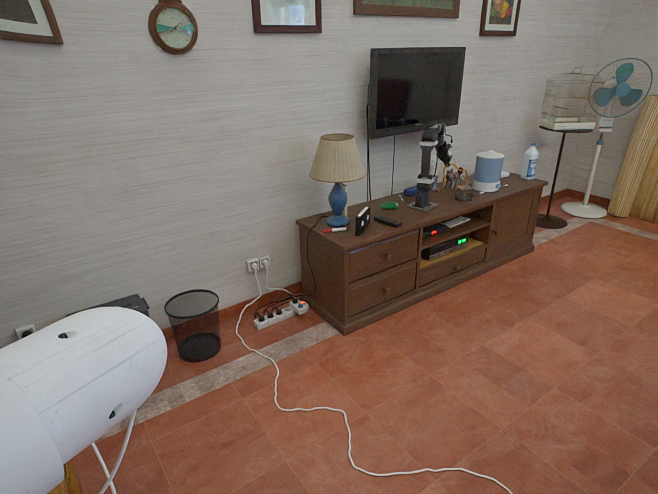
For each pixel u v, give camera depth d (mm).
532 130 3702
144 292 2184
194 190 2150
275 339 2337
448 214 2507
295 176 2464
